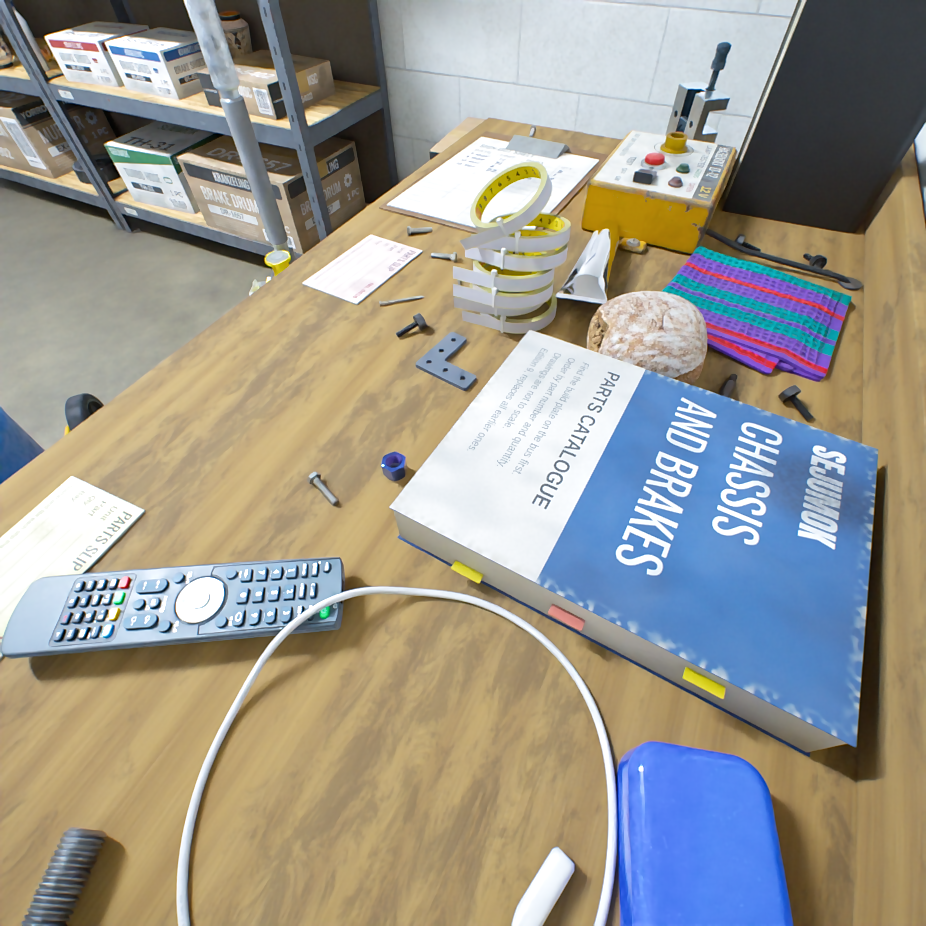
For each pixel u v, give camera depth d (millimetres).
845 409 427
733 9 1153
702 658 260
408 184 713
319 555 345
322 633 311
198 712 284
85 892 235
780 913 203
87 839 234
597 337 440
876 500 346
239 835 248
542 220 498
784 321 487
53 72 1808
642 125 1404
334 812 254
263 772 265
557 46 1360
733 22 1168
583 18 1291
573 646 305
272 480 386
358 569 339
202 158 1704
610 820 248
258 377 460
